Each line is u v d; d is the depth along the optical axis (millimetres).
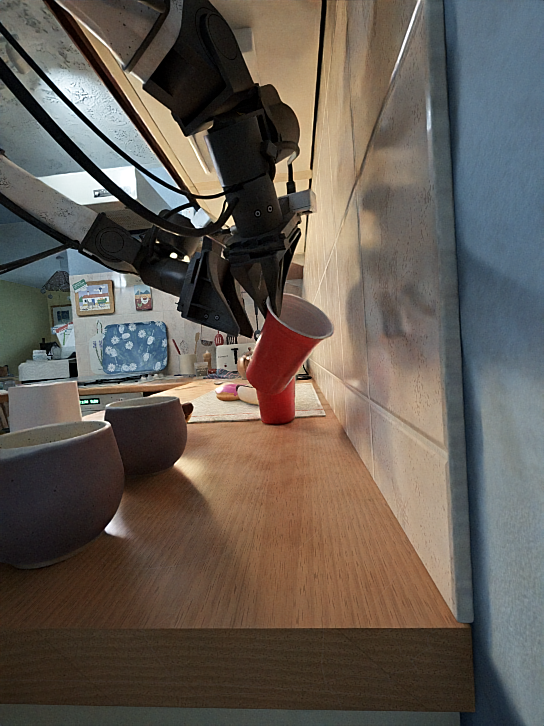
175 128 552
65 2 224
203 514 253
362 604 154
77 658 152
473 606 139
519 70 92
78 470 199
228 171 315
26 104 152
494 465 117
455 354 134
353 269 317
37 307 5282
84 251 487
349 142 295
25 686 155
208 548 208
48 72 1433
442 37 129
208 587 173
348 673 143
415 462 177
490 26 102
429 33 130
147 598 168
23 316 4996
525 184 92
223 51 265
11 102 1580
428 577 169
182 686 149
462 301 131
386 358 221
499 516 116
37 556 190
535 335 92
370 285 253
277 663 145
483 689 135
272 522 234
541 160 86
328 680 144
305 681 144
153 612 158
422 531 174
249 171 314
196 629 147
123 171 1714
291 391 544
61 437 259
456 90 125
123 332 2250
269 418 544
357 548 197
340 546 200
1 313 4623
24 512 181
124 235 456
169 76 279
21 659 155
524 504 102
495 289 109
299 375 1531
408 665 141
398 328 191
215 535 222
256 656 146
